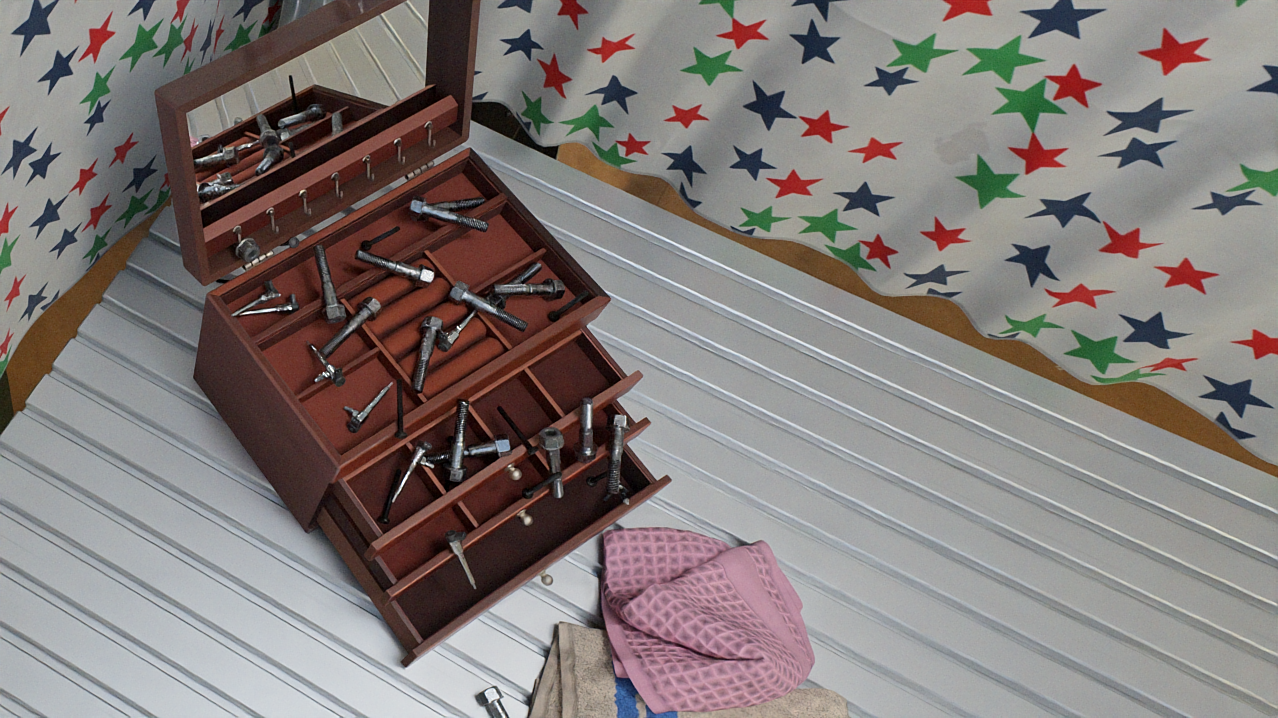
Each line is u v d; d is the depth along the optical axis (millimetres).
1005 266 1040
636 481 973
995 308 1062
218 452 983
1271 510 1028
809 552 981
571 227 1107
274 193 881
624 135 1104
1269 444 1034
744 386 1045
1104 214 956
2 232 850
